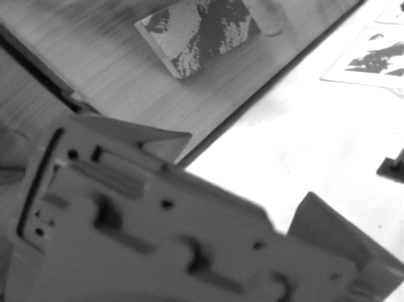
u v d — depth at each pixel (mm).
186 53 362
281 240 58
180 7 334
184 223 60
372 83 365
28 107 391
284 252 58
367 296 60
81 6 293
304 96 430
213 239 60
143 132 97
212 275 60
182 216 59
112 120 93
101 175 64
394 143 286
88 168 64
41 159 74
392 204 242
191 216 59
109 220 62
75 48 311
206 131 444
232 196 72
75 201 56
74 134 71
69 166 61
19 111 385
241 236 59
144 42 351
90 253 58
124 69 352
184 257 55
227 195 72
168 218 60
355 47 442
